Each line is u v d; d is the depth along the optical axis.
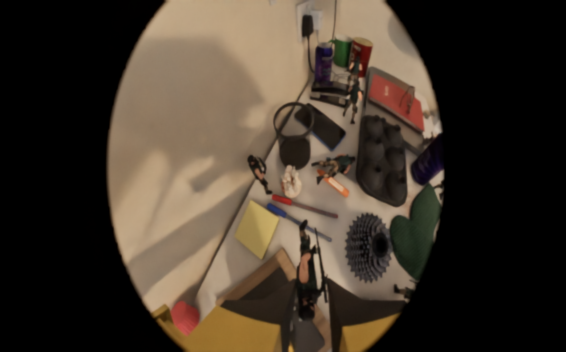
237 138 0.232
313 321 0.161
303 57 0.364
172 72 0.100
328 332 0.147
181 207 0.161
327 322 0.155
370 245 0.172
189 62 0.113
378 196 0.195
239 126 0.226
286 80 0.320
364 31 0.617
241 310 0.052
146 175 0.105
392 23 0.457
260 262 0.230
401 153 0.195
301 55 0.348
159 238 0.133
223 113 0.185
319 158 0.299
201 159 0.174
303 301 0.080
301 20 0.262
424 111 0.275
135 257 0.099
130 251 0.092
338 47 0.398
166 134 0.117
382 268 0.168
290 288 0.079
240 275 0.224
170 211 0.144
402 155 0.196
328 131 0.316
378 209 0.221
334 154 0.295
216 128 0.182
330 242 0.221
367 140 0.235
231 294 0.202
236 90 0.192
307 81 0.461
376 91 0.320
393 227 0.193
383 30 0.527
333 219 0.237
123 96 0.064
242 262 0.235
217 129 0.185
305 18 0.258
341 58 0.420
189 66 0.115
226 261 0.240
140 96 0.079
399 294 0.141
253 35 0.176
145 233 0.112
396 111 0.275
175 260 0.165
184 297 0.198
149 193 0.112
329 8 0.430
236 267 0.232
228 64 0.160
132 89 0.070
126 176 0.083
